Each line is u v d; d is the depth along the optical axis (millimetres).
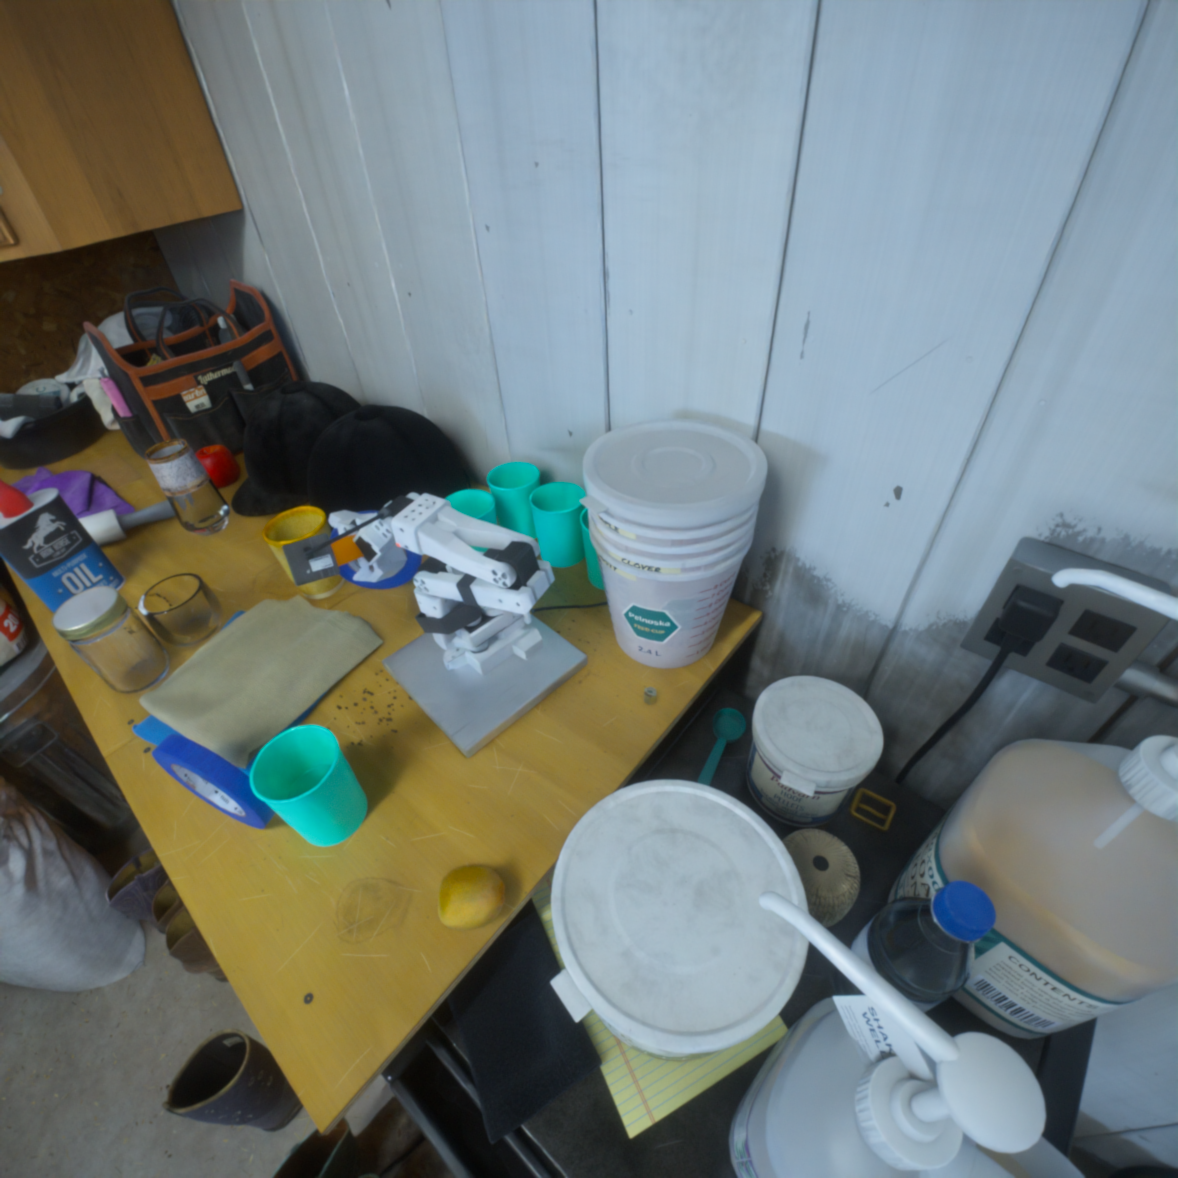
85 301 1307
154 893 1155
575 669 647
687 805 466
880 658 639
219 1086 926
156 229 1324
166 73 828
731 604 719
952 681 583
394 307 865
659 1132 423
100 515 899
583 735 593
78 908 1152
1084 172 323
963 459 461
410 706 636
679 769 652
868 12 344
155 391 987
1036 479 433
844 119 386
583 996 376
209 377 1039
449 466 867
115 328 1175
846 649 655
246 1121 902
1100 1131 829
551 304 659
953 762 640
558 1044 456
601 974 381
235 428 1083
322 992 434
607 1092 443
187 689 645
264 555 870
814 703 571
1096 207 327
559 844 510
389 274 827
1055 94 311
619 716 607
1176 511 383
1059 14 291
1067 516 432
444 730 596
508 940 525
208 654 672
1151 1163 789
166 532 942
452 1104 467
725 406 584
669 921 402
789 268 468
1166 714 458
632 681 640
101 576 808
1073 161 322
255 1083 884
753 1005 361
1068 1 286
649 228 529
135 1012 1165
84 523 883
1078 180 326
